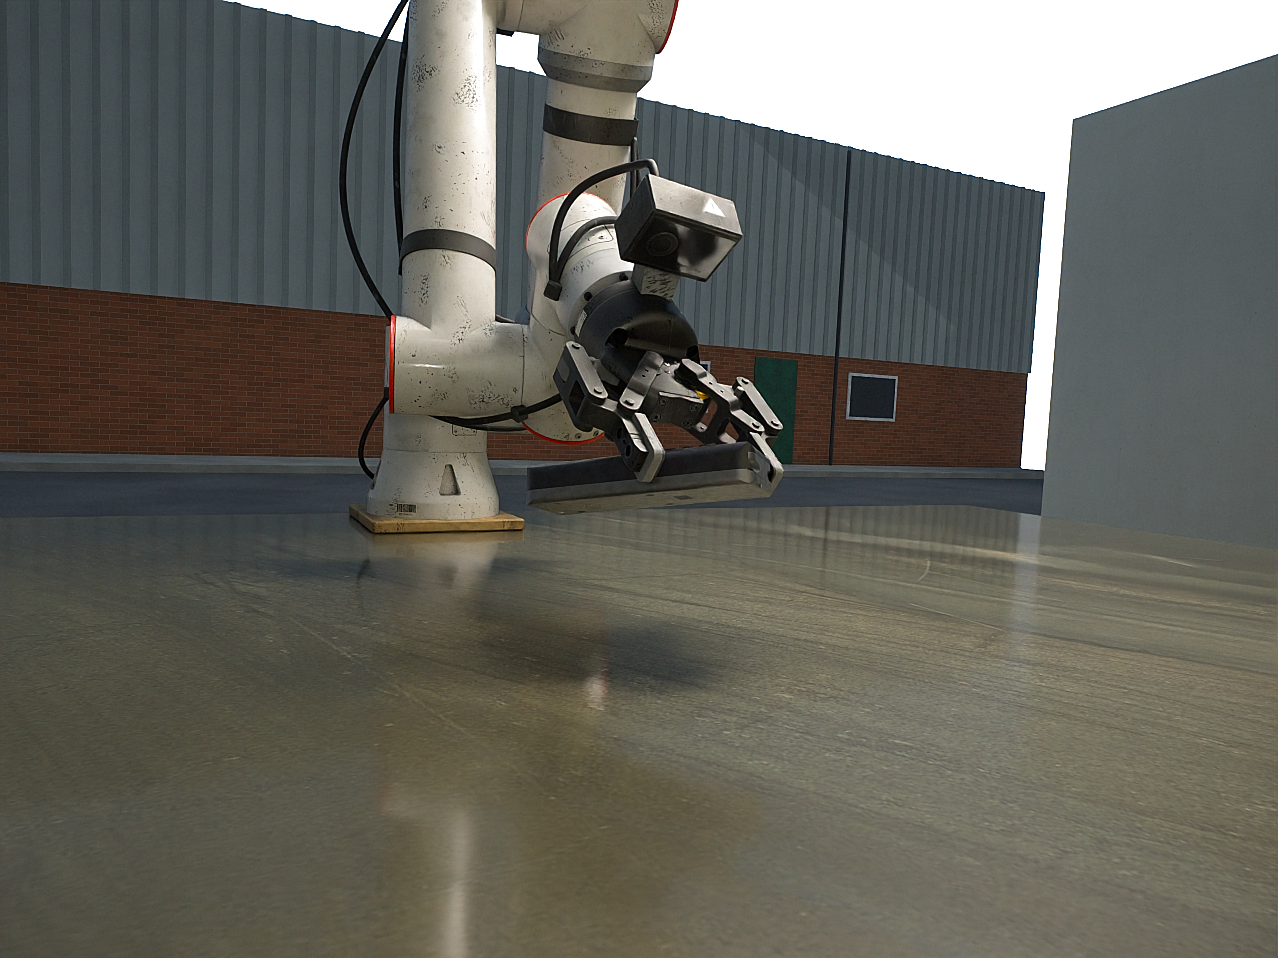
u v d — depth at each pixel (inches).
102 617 20.10
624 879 9.82
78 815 10.73
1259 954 8.92
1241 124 153.82
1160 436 166.60
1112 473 175.41
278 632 19.49
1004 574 31.67
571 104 32.36
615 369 20.27
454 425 36.64
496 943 8.54
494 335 26.58
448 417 27.94
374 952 8.32
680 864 10.20
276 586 24.21
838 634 21.60
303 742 13.32
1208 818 12.07
